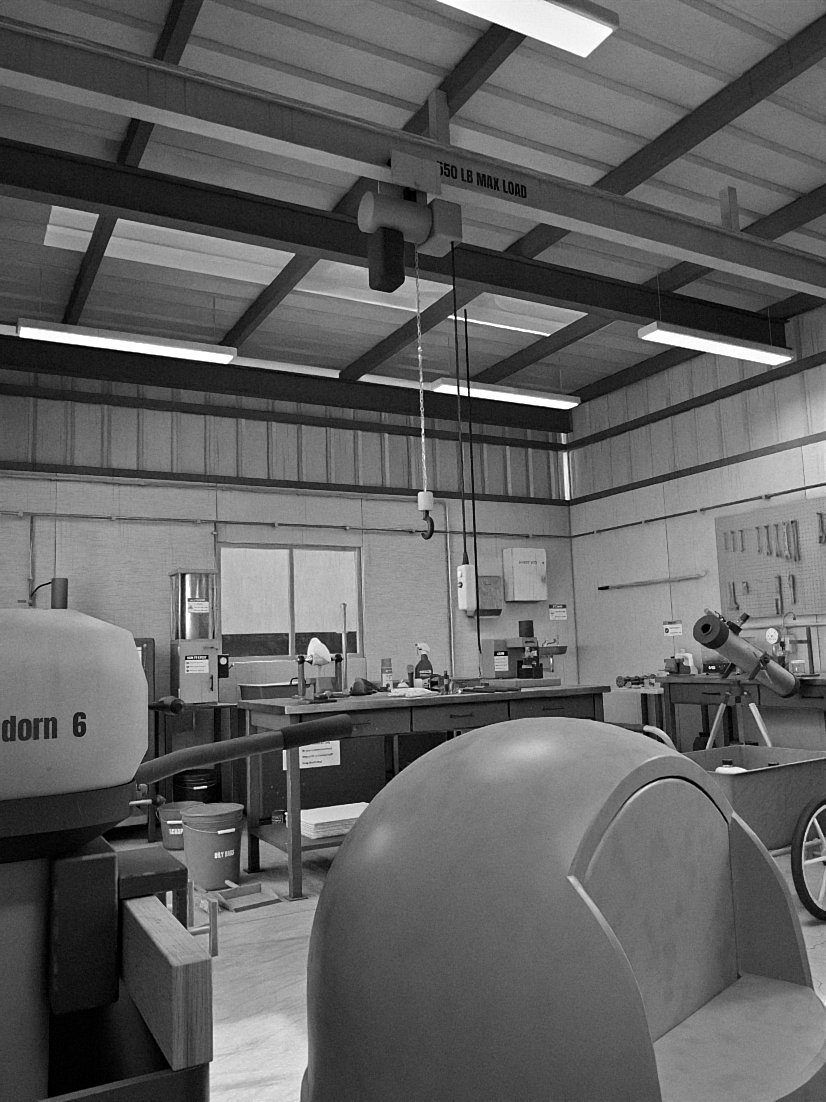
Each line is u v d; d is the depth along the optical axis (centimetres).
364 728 424.9
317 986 69.3
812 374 584.4
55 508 584.5
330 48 328.2
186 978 82.1
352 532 690.3
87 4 303.7
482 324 621.5
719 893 77.5
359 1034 62.9
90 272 484.3
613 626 743.6
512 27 252.3
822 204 439.3
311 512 675.2
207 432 652.3
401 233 325.2
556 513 792.6
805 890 329.2
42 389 589.6
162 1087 79.9
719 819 78.9
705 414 667.4
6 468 572.8
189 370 633.4
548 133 388.1
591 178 427.0
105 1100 77.4
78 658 101.6
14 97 349.3
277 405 679.6
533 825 63.9
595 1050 55.5
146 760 536.6
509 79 349.9
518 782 67.7
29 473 579.0
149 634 604.8
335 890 71.8
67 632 102.0
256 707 438.6
